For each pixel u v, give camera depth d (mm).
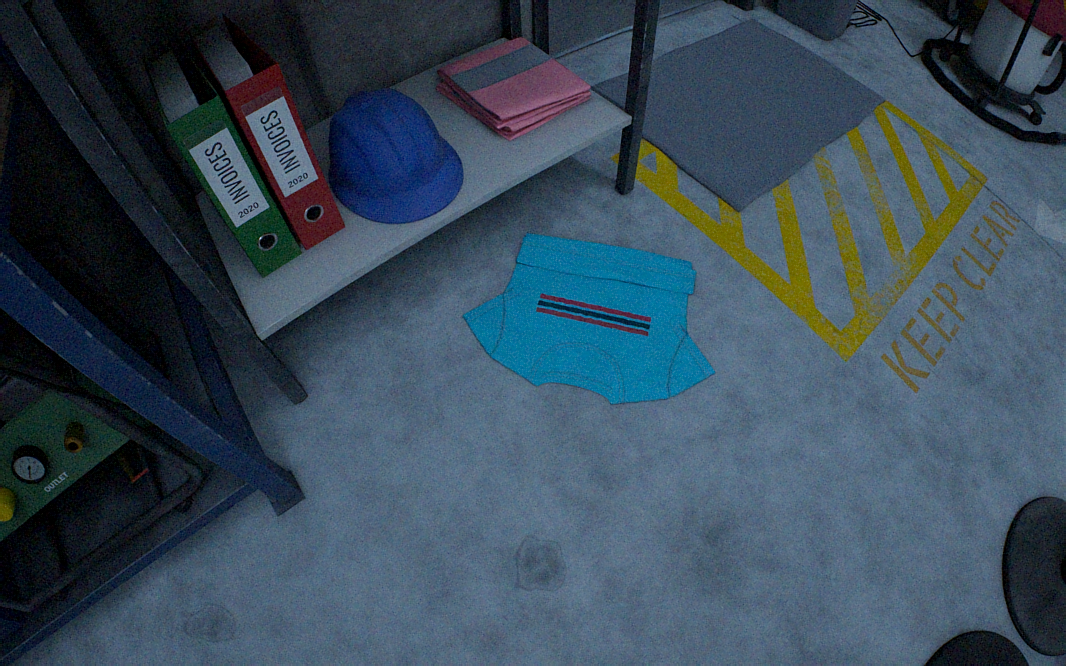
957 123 1318
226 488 727
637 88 912
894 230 1091
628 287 1033
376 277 1080
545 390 938
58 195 743
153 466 746
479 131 965
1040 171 1218
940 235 1082
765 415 891
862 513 789
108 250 890
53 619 613
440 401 938
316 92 990
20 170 659
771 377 926
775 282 1029
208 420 614
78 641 716
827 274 1034
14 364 409
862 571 741
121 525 696
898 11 1719
